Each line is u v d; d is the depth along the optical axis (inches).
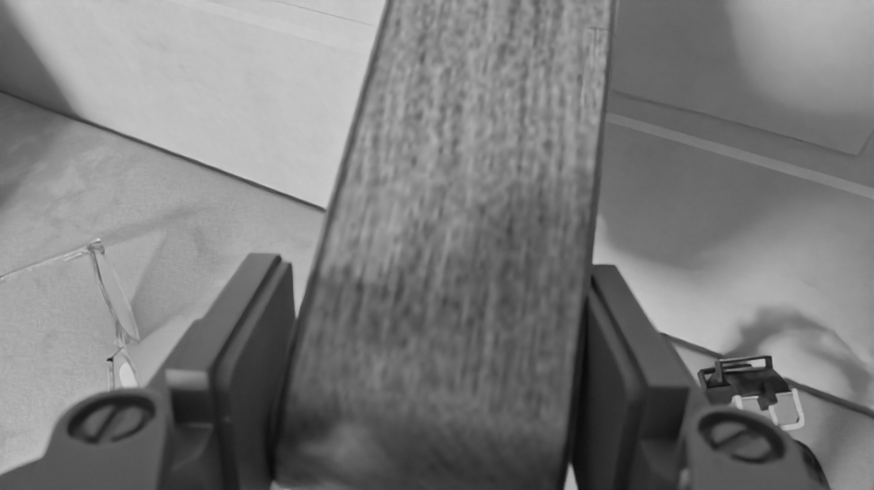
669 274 12.62
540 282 4.01
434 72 4.62
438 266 4.06
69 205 16.37
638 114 10.56
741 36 8.85
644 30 9.43
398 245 4.11
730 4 8.62
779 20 8.47
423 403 3.74
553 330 3.89
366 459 3.75
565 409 3.71
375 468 3.76
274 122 14.91
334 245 4.12
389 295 3.99
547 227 4.14
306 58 12.96
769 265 11.34
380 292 4.00
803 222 10.41
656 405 3.06
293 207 16.19
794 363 12.73
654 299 13.31
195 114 16.15
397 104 4.52
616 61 9.99
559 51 4.67
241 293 3.78
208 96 15.37
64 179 17.00
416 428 3.71
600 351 3.63
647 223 11.96
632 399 3.12
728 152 10.21
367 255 4.09
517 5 4.84
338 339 3.89
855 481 11.51
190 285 14.65
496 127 4.43
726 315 12.68
